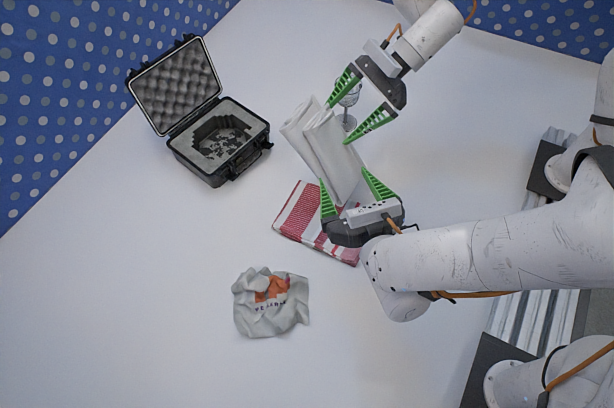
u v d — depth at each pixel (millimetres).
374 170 1078
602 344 516
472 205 1017
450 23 751
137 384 817
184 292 915
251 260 952
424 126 1153
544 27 1265
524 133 1134
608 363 494
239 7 1458
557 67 1270
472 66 1278
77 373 830
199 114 1095
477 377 770
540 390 595
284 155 1108
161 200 1041
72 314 893
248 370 827
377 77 828
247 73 1278
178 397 803
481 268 430
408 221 997
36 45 879
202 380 819
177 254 963
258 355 842
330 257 952
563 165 956
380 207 654
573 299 850
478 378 769
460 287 453
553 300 873
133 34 1103
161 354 846
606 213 320
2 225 984
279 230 969
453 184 1051
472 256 437
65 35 929
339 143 884
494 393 743
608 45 1220
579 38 1242
